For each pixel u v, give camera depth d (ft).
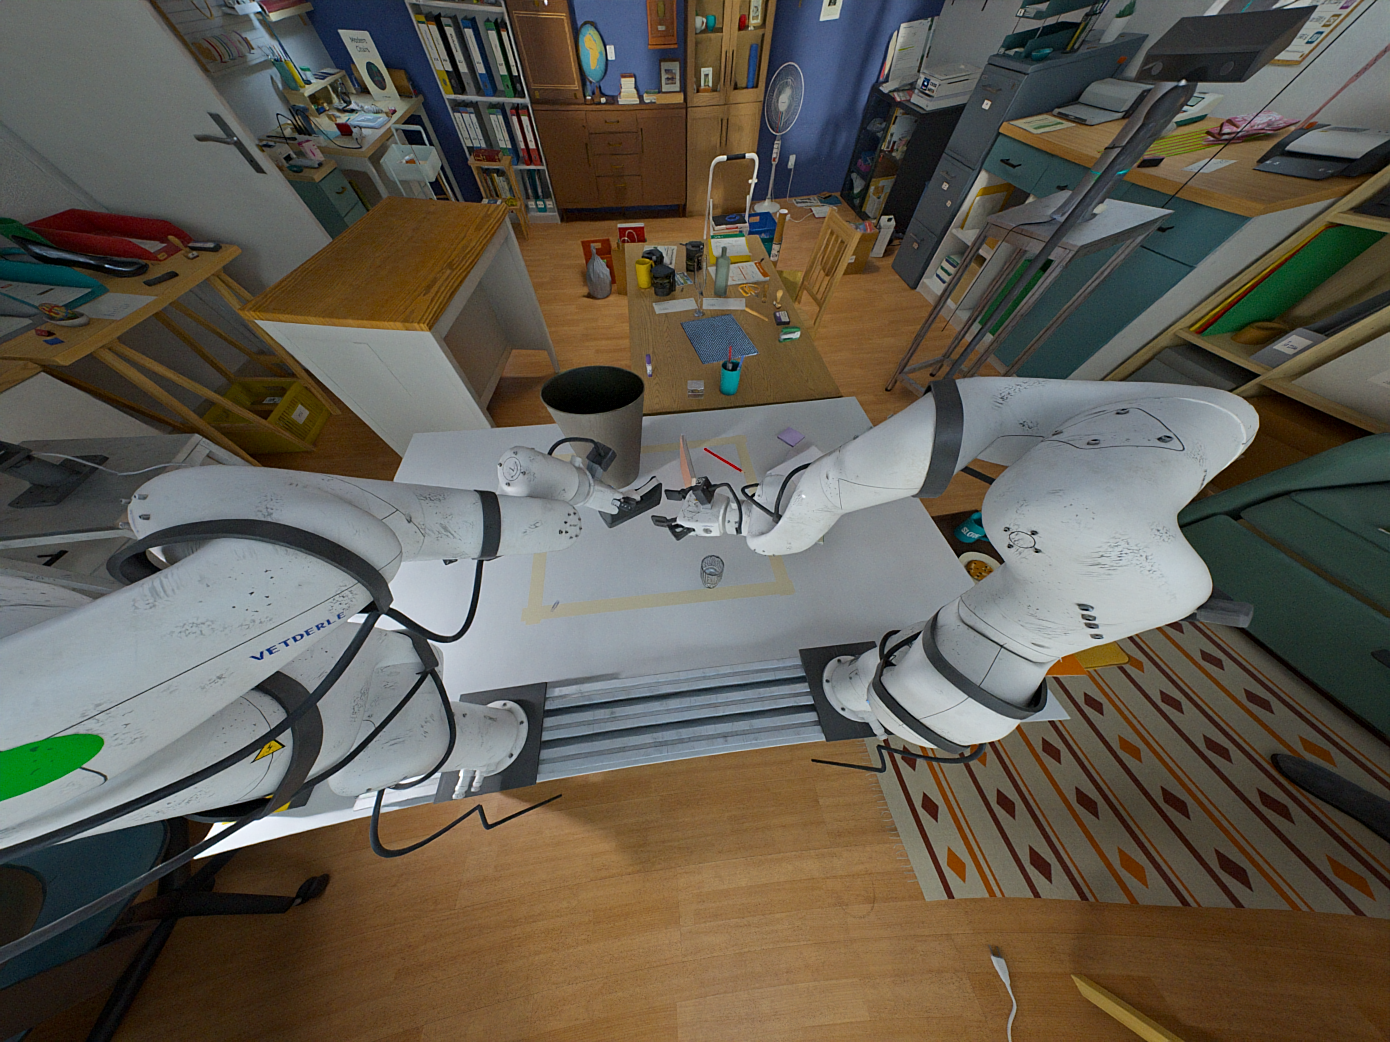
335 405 8.129
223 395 7.085
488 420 5.585
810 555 3.041
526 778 2.089
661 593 2.866
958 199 9.166
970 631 1.159
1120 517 0.715
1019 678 1.070
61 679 0.574
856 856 3.900
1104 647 3.697
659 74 12.201
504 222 6.367
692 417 4.060
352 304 4.492
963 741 1.205
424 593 2.903
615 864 3.879
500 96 11.759
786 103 12.164
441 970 3.576
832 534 3.156
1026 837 4.005
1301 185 5.465
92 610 0.589
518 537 1.329
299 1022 3.510
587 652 2.618
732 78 11.725
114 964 2.776
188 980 3.695
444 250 5.368
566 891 3.788
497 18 11.315
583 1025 3.383
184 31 8.305
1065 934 3.688
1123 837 4.043
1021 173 7.884
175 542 0.677
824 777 4.253
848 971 3.514
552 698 2.353
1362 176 5.405
